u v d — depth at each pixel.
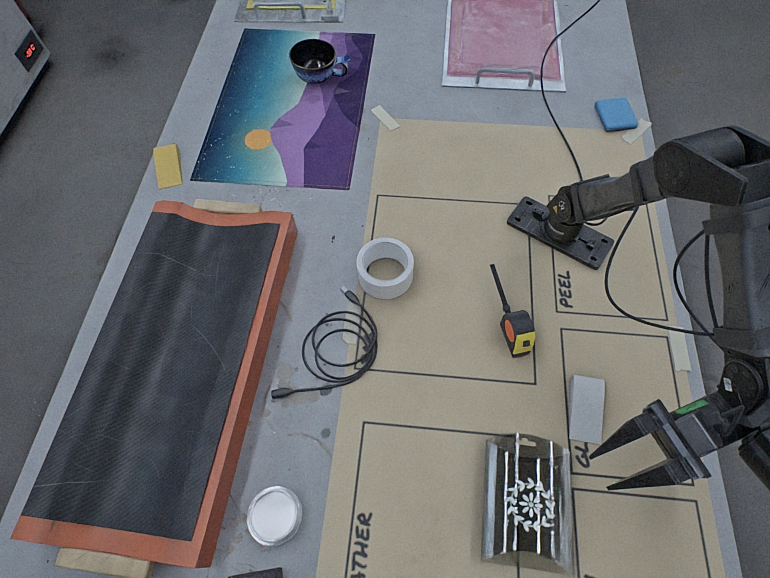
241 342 0.790
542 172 1.015
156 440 0.745
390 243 0.885
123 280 0.849
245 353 0.784
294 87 1.151
